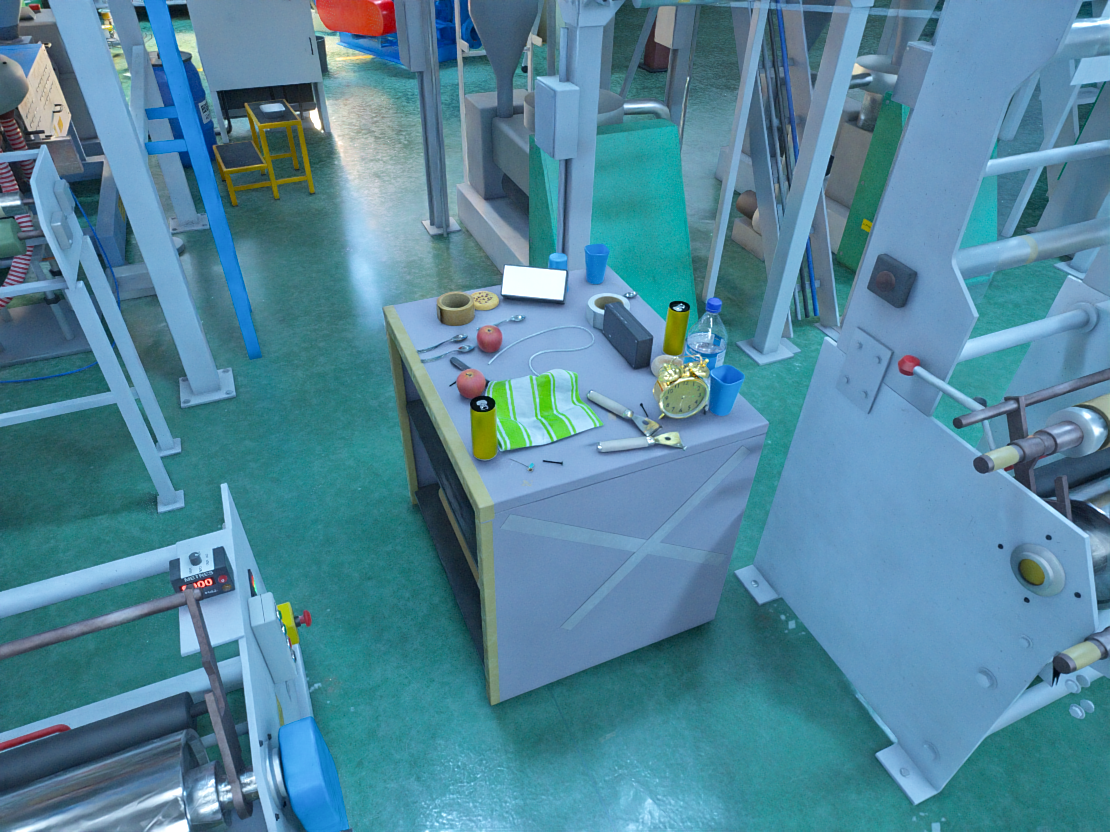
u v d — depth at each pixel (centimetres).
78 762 109.5
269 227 403.4
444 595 213.5
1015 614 139.5
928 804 170.2
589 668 196.0
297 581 216.4
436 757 176.5
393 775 172.9
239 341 314.9
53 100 373.2
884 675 179.0
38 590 135.3
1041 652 136.2
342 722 182.8
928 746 169.6
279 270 365.2
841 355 166.3
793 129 311.7
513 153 344.5
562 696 189.5
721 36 800.1
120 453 258.2
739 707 188.1
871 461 165.5
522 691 186.9
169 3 791.1
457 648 199.9
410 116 560.6
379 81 634.3
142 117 261.2
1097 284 190.1
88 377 292.6
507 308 194.8
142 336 316.5
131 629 202.5
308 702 179.7
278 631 134.0
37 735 122.2
